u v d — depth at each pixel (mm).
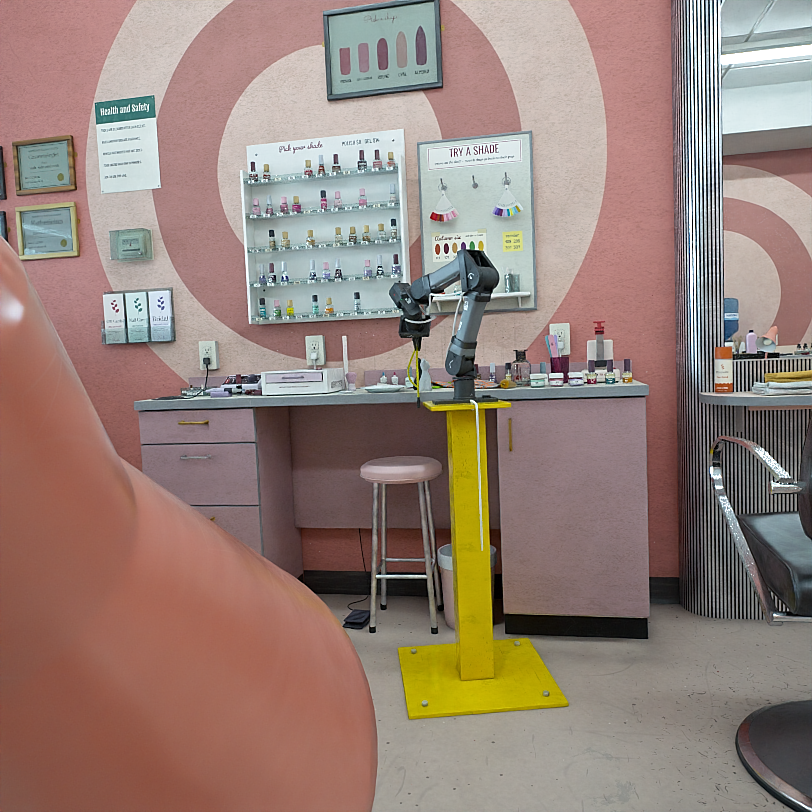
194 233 2925
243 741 151
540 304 2672
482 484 2044
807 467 1324
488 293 1986
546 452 2299
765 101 2344
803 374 2193
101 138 2970
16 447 91
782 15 2314
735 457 2442
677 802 1510
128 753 126
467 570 2059
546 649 2302
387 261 2758
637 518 2259
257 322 2866
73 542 106
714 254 2403
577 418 2271
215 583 151
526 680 2068
